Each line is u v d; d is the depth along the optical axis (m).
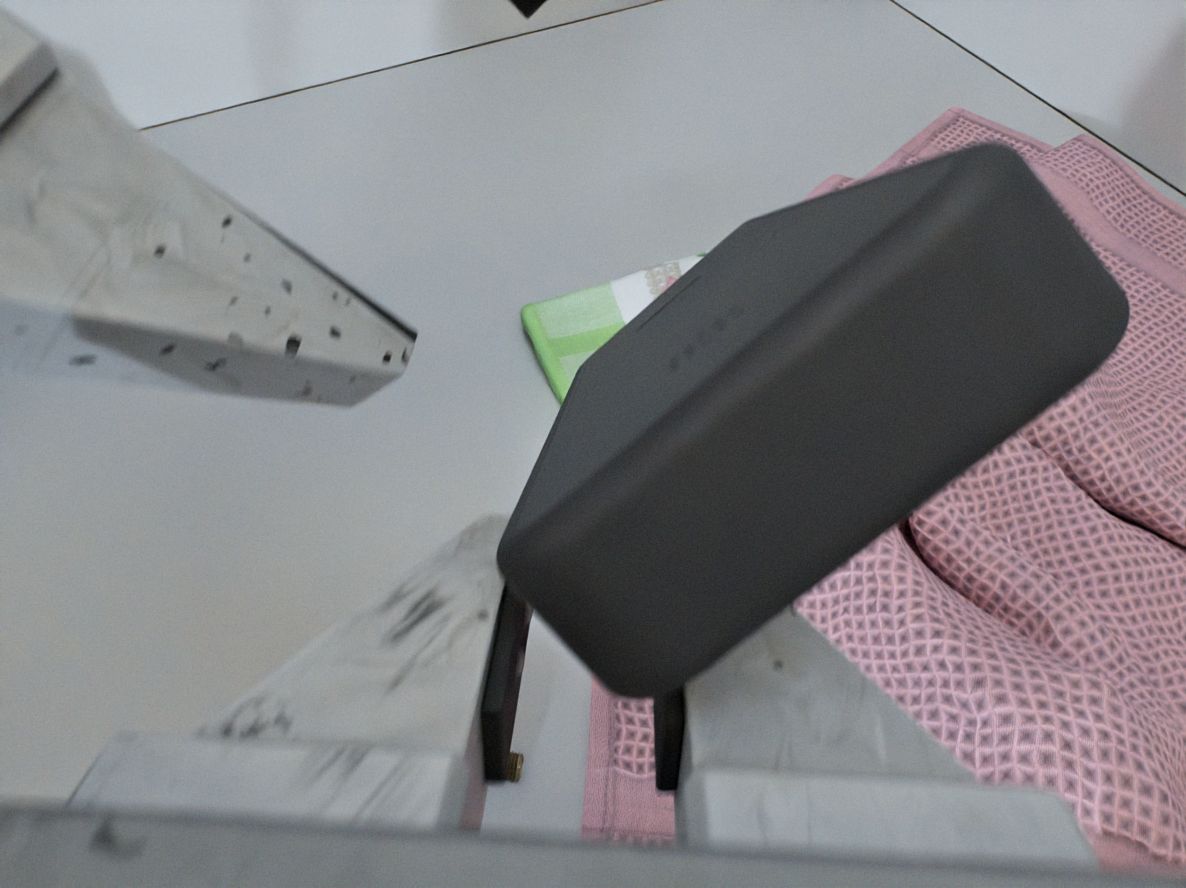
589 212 0.498
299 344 0.078
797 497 0.063
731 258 0.133
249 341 0.074
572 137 0.545
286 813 0.059
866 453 0.062
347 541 0.361
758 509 0.063
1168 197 0.504
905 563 0.284
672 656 0.066
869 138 0.543
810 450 0.062
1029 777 0.227
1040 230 0.059
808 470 0.062
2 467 0.386
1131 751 0.230
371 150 0.537
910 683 0.261
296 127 0.553
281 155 0.534
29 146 0.064
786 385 0.061
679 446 0.063
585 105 0.568
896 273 0.059
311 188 0.513
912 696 0.260
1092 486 0.349
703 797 0.061
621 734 0.308
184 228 0.072
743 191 0.509
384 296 0.454
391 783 0.062
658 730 0.080
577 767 0.303
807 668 0.078
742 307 0.081
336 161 0.530
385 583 0.349
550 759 0.305
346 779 0.062
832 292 0.061
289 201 0.505
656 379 0.083
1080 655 0.284
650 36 0.625
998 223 0.058
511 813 0.294
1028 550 0.340
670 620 0.065
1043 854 0.058
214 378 0.080
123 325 0.067
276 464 0.386
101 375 0.076
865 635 0.279
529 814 0.294
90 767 0.063
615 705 0.314
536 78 0.589
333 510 0.371
